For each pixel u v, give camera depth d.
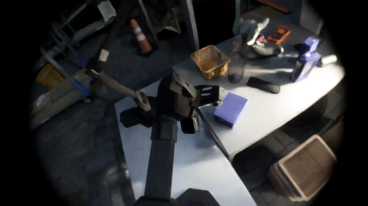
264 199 0.797
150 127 0.814
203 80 0.735
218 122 0.588
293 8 1.879
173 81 0.313
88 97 1.553
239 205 0.522
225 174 0.599
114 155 1.182
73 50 1.514
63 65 2.452
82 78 1.609
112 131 1.328
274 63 0.697
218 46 0.863
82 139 1.354
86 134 1.383
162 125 0.269
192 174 0.628
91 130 1.393
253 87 0.640
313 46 0.548
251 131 0.537
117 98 1.564
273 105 0.575
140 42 1.812
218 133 0.562
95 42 2.621
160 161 0.241
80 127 1.454
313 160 0.659
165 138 0.257
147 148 0.745
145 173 0.674
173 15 0.480
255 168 0.905
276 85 0.617
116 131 1.318
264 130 0.528
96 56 0.513
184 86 0.331
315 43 0.543
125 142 0.794
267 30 0.859
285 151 0.915
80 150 1.284
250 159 0.944
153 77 1.625
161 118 0.269
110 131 1.334
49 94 1.629
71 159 1.248
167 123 0.272
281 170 0.600
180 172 0.644
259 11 1.664
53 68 1.692
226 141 0.538
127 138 0.806
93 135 1.357
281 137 0.973
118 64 1.948
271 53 0.707
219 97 0.362
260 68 0.698
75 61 2.389
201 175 0.618
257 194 0.819
